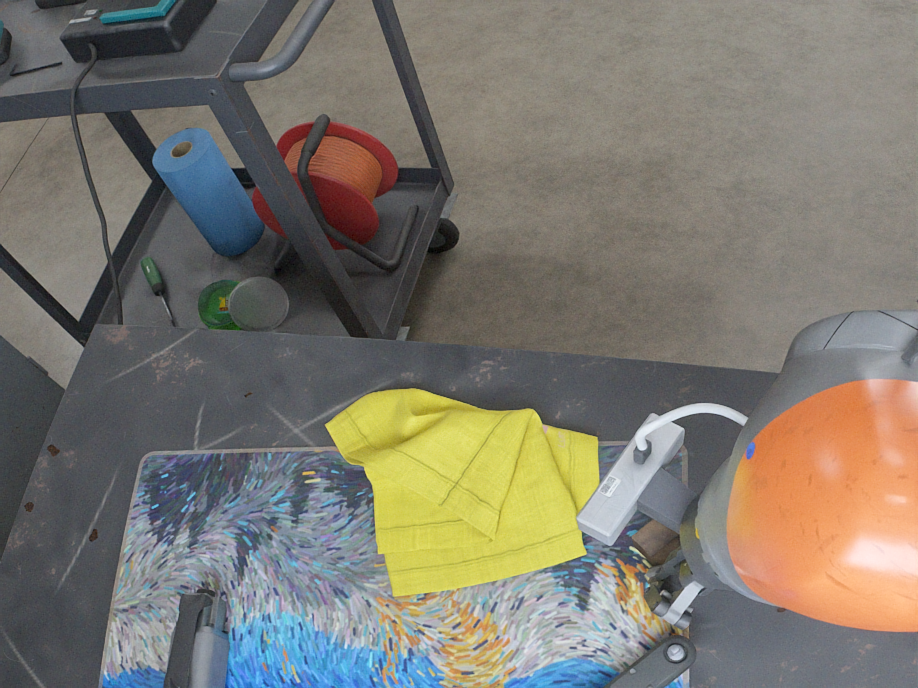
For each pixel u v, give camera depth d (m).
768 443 0.409
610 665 0.697
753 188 1.969
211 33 1.031
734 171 1.989
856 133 2.041
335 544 0.735
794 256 1.894
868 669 0.698
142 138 1.656
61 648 0.696
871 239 1.913
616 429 0.778
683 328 1.822
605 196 1.961
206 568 0.726
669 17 2.218
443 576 0.722
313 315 1.647
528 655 0.700
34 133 2.134
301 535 0.738
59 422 0.786
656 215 1.938
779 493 0.393
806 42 2.176
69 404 0.794
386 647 0.701
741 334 1.816
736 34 2.188
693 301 1.848
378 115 2.084
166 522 0.742
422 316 1.838
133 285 1.689
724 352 1.800
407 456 0.731
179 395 0.795
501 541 0.734
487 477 0.736
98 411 0.790
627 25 2.205
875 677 0.695
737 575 0.485
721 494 0.471
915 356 0.410
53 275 1.914
